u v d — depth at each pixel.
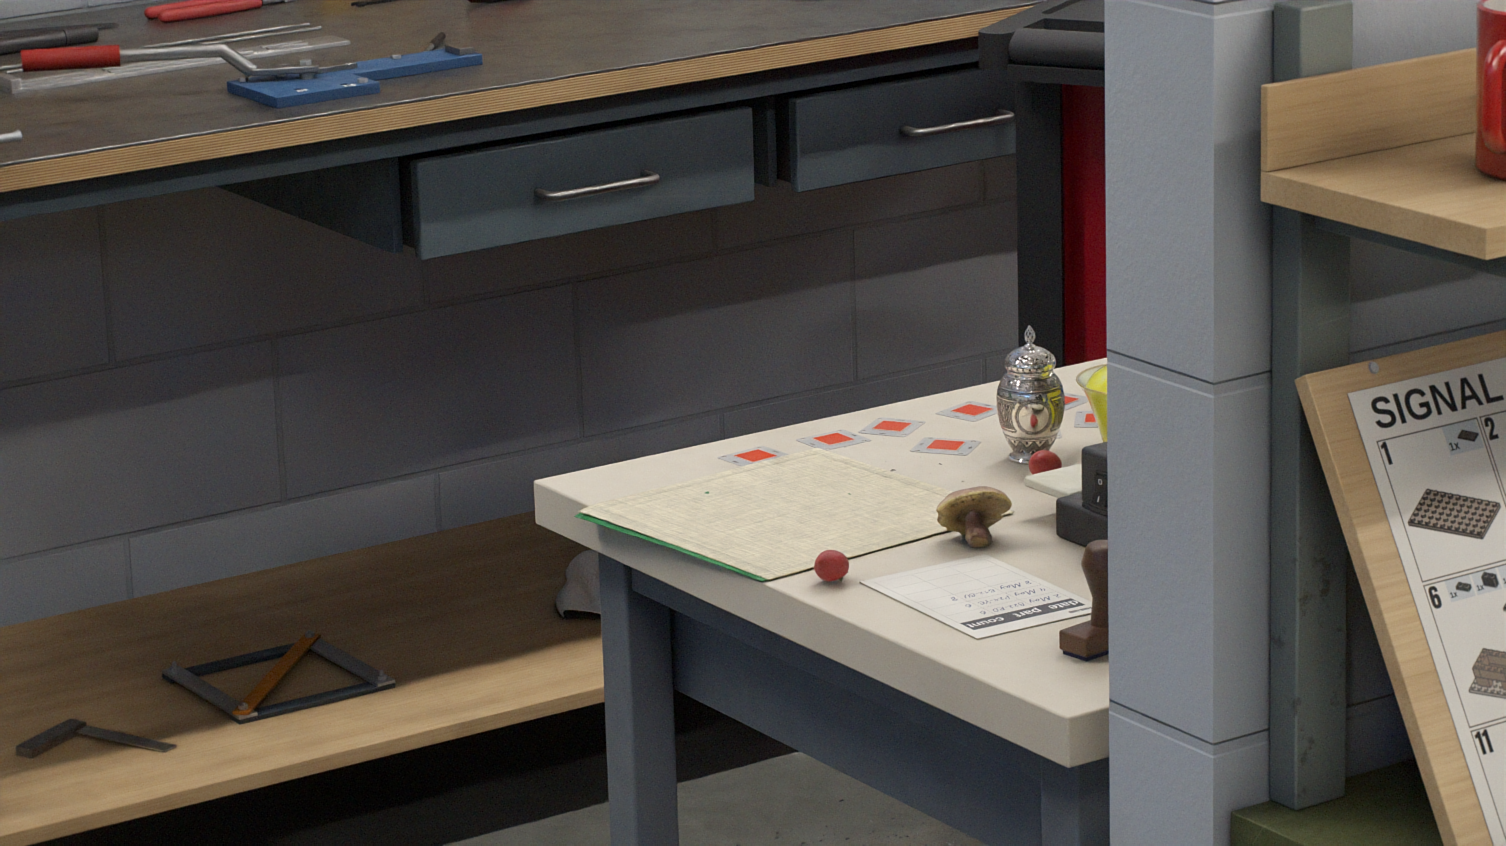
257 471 5.287
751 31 4.741
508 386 5.468
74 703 4.799
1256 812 2.472
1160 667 2.492
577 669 4.856
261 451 5.284
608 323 5.533
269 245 5.225
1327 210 2.301
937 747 2.849
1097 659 2.686
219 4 4.951
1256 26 2.357
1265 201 2.345
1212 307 2.387
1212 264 2.379
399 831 4.809
